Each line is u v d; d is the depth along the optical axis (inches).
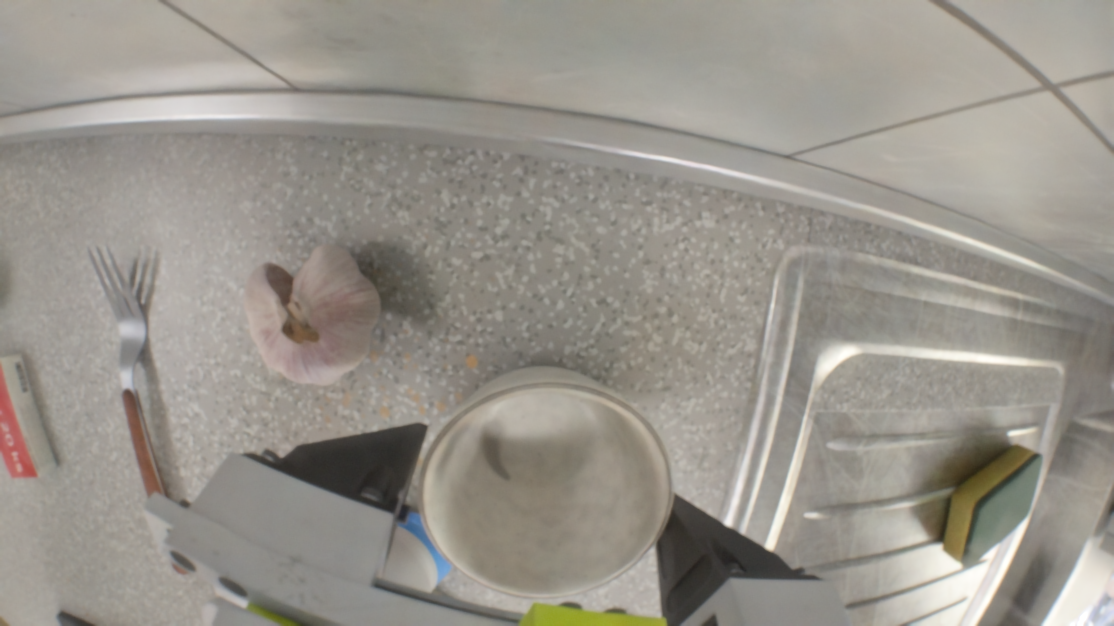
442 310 7.85
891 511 9.12
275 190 7.47
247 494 3.24
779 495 8.50
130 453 7.73
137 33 3.53
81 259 7.25
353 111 6.31
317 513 3.41
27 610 7.98
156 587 8.09
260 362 7.74
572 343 8.02
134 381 7.60
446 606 3.65
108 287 6.92
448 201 7.68
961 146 4.05
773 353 8.10
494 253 7.81
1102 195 3.16
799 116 4.90
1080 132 2.32
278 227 7.54
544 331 7.98
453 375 7.96
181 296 7.52
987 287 8.41
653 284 8.01
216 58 4.70
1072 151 2.72
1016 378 8.94
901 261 8.29
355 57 4.93
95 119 5.92
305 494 3.52
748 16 3.02
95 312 7.39
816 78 3.76
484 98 6.38
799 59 3.49
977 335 8.54
